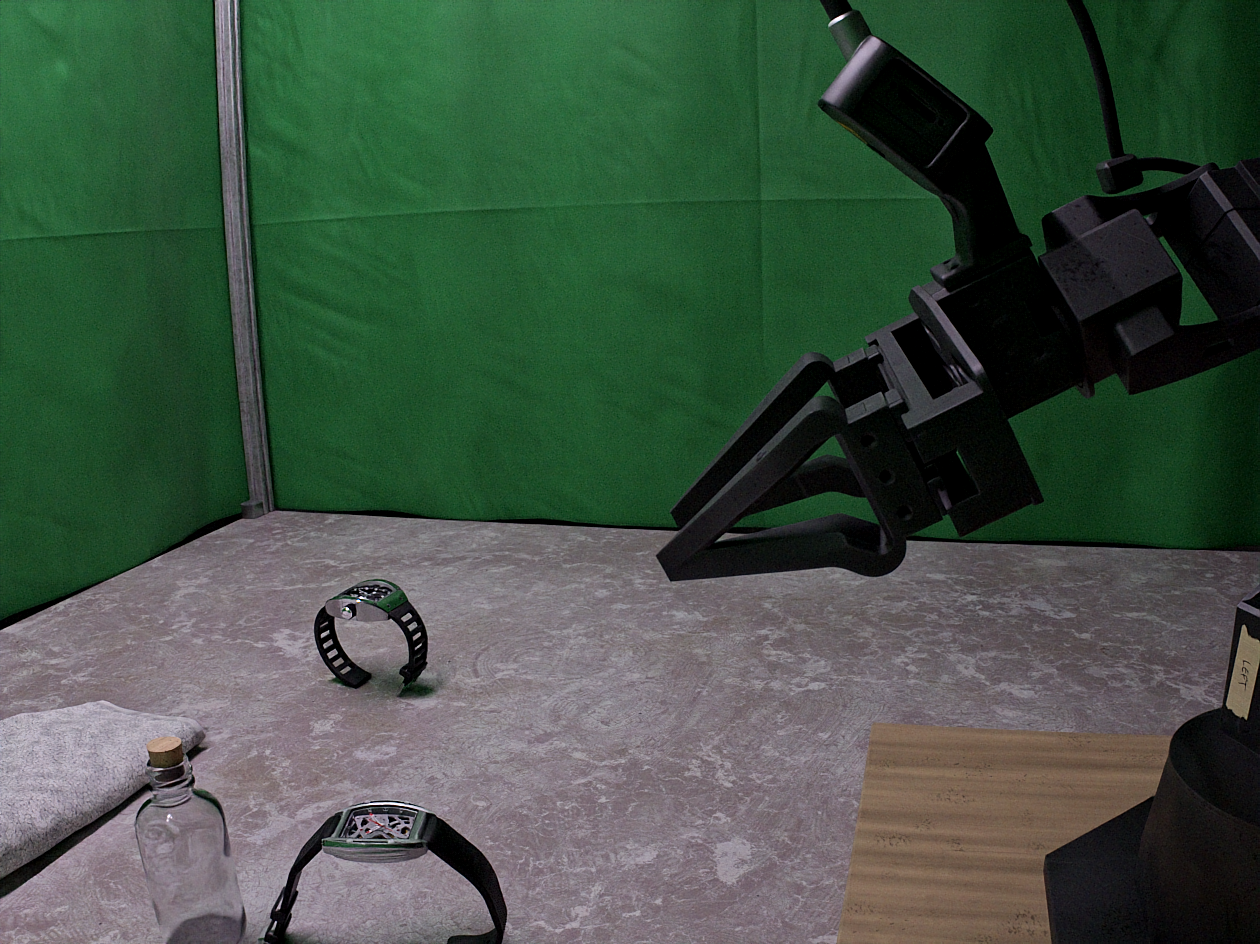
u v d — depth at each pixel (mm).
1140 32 878
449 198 1067
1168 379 318
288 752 628
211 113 1100
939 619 818
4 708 677
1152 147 899
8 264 837
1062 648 748
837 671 731
